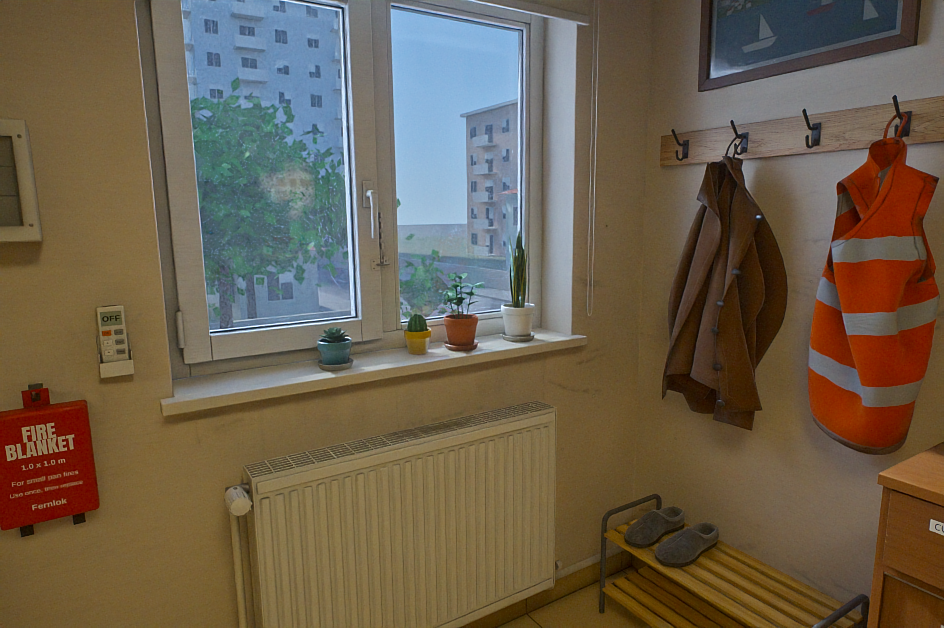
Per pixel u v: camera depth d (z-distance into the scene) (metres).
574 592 2.154
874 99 1.461
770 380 1.763
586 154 1.922
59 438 1.209
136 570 1.370
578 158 1.906
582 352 2.032
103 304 1.263
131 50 1.229
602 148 1.955
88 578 1.319
